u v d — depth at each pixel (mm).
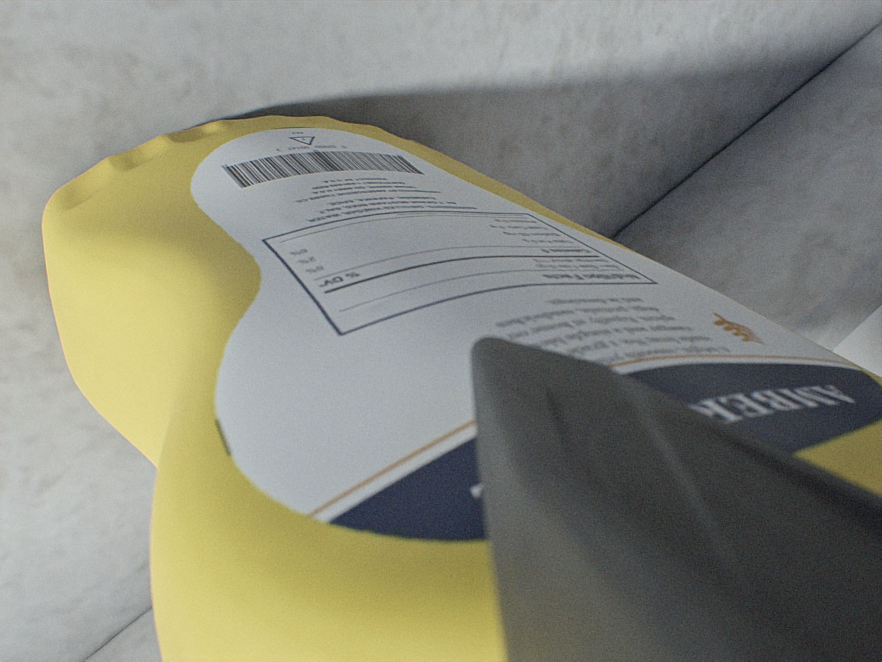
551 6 194
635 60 216
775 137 241
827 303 189
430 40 181
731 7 226
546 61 200
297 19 163
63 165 152
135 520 193
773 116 249
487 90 195
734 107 244
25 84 143
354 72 175
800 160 229
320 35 167
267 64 164
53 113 147
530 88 201
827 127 235
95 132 152
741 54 236
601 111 217
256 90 165
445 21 181
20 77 142
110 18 145
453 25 183
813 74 258
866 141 224
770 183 227
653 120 229
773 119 248
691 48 225
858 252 196
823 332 192
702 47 227
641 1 208
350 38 171
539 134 209
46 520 181
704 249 218
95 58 147
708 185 237
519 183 212
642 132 228
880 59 248
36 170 150
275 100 168
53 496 179
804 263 200
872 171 214
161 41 152
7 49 139
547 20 195
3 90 141
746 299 199
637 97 222
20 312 159
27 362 164
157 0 148
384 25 174
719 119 243
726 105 242
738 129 250
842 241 200
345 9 168
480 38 188
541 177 215
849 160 221
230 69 160
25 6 138
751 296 199
